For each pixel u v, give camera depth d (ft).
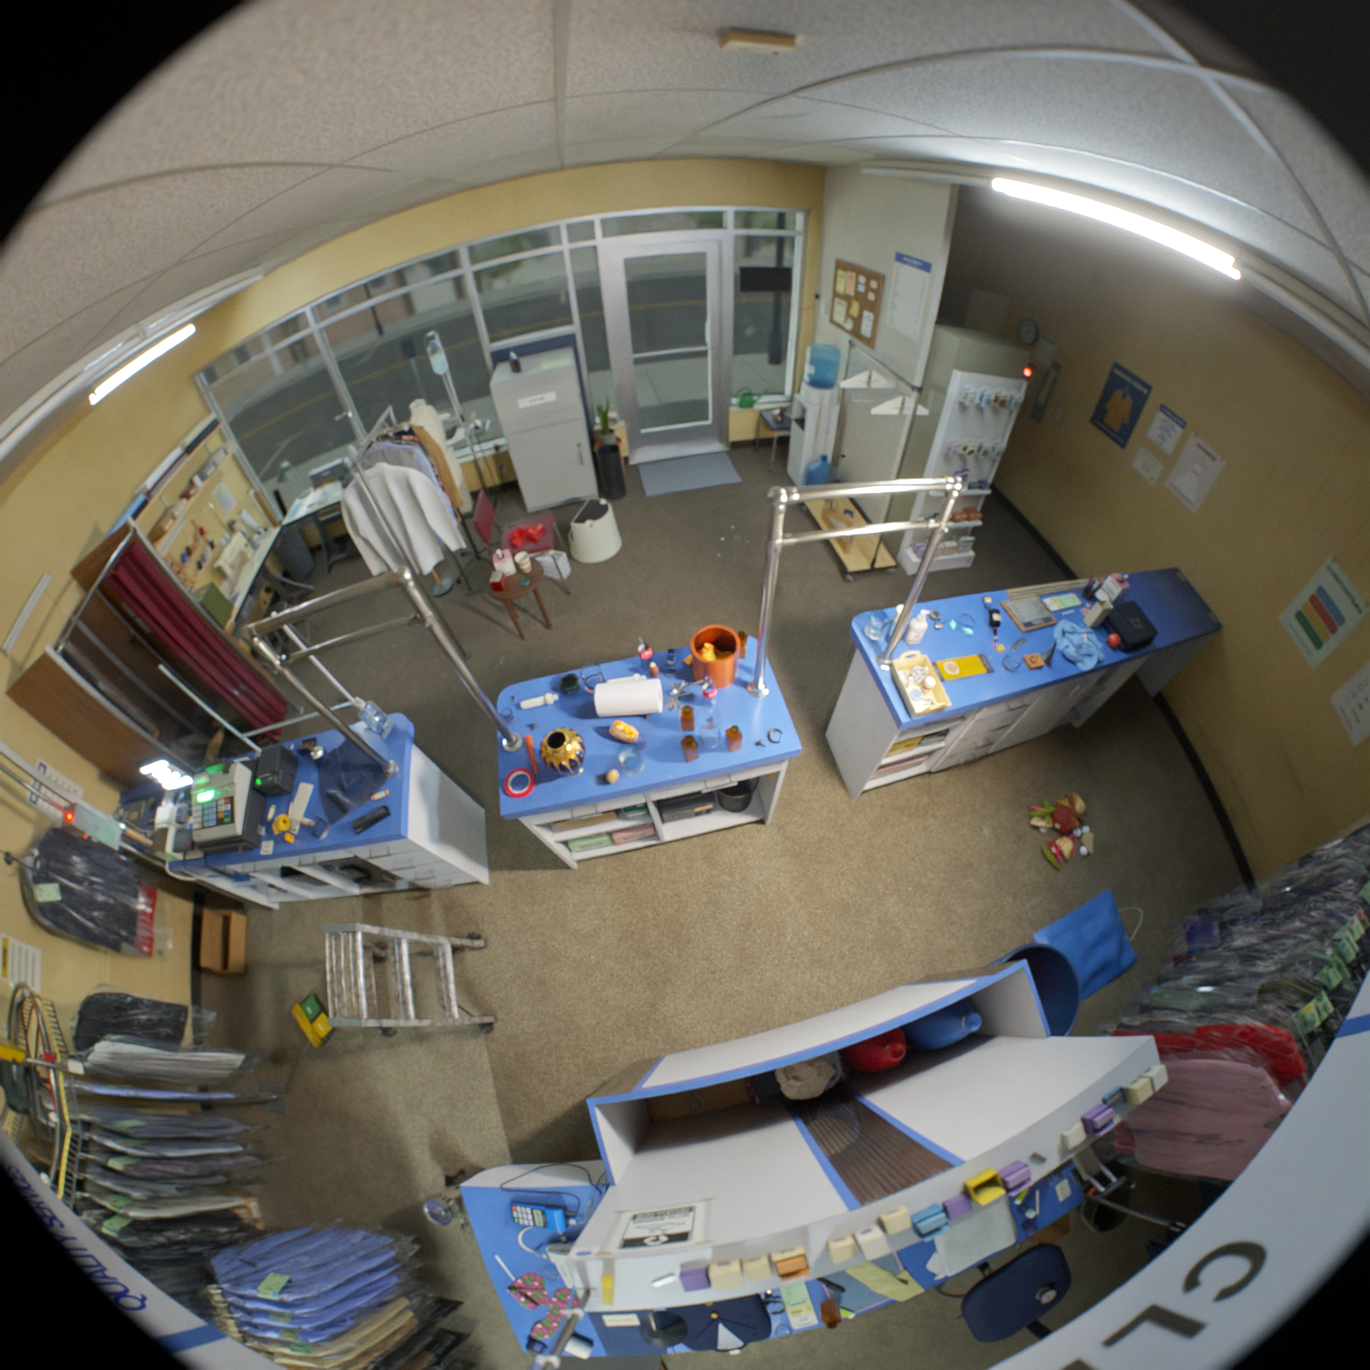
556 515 13.341
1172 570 7.986
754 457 14.868
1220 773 7.639
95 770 4.576
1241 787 7.000
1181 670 8.582
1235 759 7.166
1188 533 7.470
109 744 4.409
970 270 10.304
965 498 10.588
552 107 1.996
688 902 7.688
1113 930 6.621
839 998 6.756
